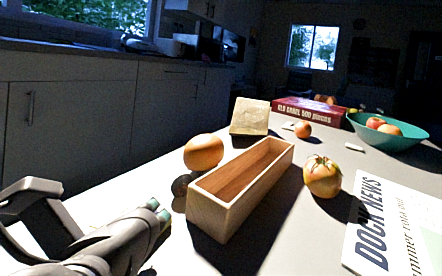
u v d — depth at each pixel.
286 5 3.852
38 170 0.807
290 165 0.350
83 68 0.903
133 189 0.236
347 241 0.198
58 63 0.820
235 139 0.436
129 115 1.142
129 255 0.095
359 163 0.398
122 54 1.027
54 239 0.090
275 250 0.181
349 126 0.701
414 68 2.989
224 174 0.254
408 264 0.182
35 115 0.776
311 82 3.700
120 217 0.109
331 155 0.419
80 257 0.082
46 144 0.819
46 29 1.095
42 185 0.096
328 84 3.603
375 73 3.294
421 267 0.180
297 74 3.637
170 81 1.394
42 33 1.083
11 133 0.724
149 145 1.301
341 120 0.672
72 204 0.202
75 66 0.874
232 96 2.876
